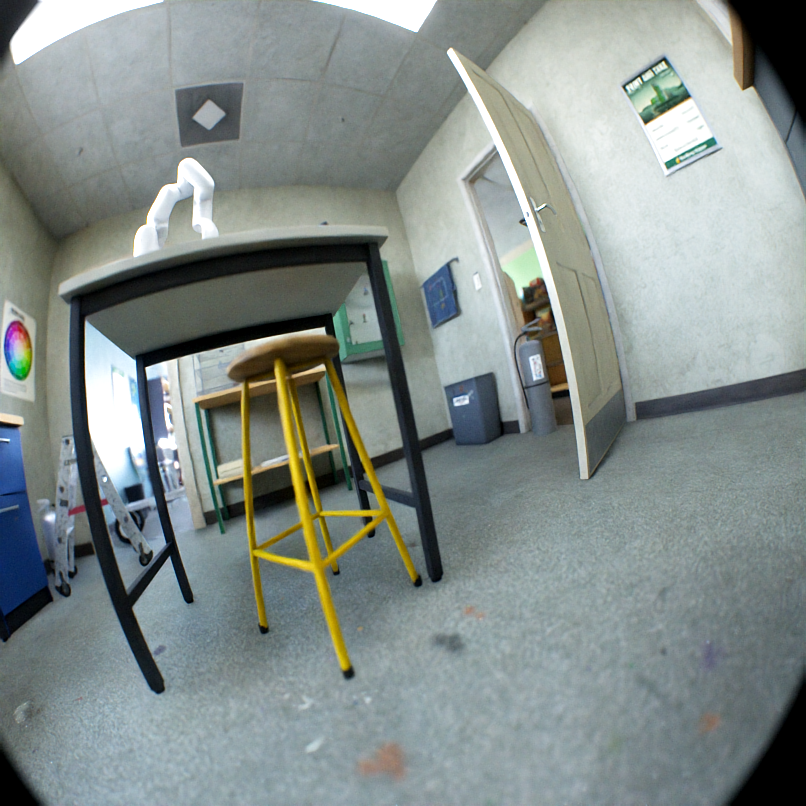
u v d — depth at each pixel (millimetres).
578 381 1001
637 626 318
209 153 1807
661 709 157
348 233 717
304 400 2540
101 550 389
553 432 1939
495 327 2389
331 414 2641
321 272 870
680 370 1058
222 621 729
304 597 842
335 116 1971
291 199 2642
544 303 3710
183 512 2813
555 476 1181
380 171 2849
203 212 851
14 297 834
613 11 552
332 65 1468
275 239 627
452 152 2300
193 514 1966
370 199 3087
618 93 868
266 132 1885
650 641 271
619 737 169
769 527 195
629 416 1414
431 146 2516
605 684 262
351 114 1995
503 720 300
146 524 2448
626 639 311
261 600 676
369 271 792
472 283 2523
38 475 1103
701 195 678
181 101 1238
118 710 285
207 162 1885
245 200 2412
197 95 1344
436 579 767
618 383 1404
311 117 1904
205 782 211
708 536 351
